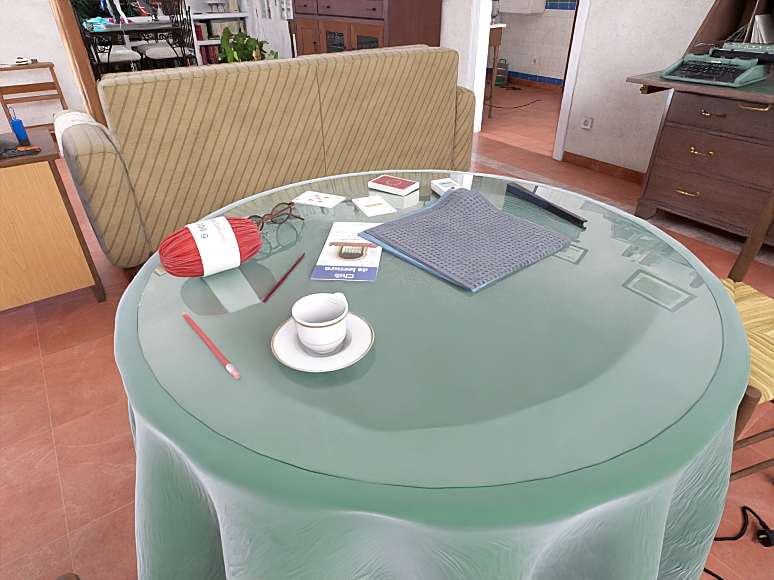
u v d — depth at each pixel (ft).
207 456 1.544
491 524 1.365
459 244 2.690
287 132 7.032
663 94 9.317
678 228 8.391
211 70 6.249
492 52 20.834
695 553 2.291
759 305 3.878
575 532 1.687
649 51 9.280
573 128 11.117
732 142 7.222
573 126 11.101
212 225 2.392
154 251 6.726
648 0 9.016
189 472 1.821
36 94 12.875
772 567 3.541
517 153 12.163
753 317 3.743
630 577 1.703
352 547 1.503
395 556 1.554
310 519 1.442
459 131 8.996
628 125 10.059
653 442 1.566
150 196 6.355
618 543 1.640
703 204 7.824
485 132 13.898
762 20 7.376
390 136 8.109
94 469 4.324
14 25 12.052
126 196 6.189
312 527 1.453
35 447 4.539
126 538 3.780
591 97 10.526
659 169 8.219
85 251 6.204
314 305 1.970
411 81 7.900
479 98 13.456
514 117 15.401
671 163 8.035
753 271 7.129
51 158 5.571
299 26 16.256
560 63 18.401
